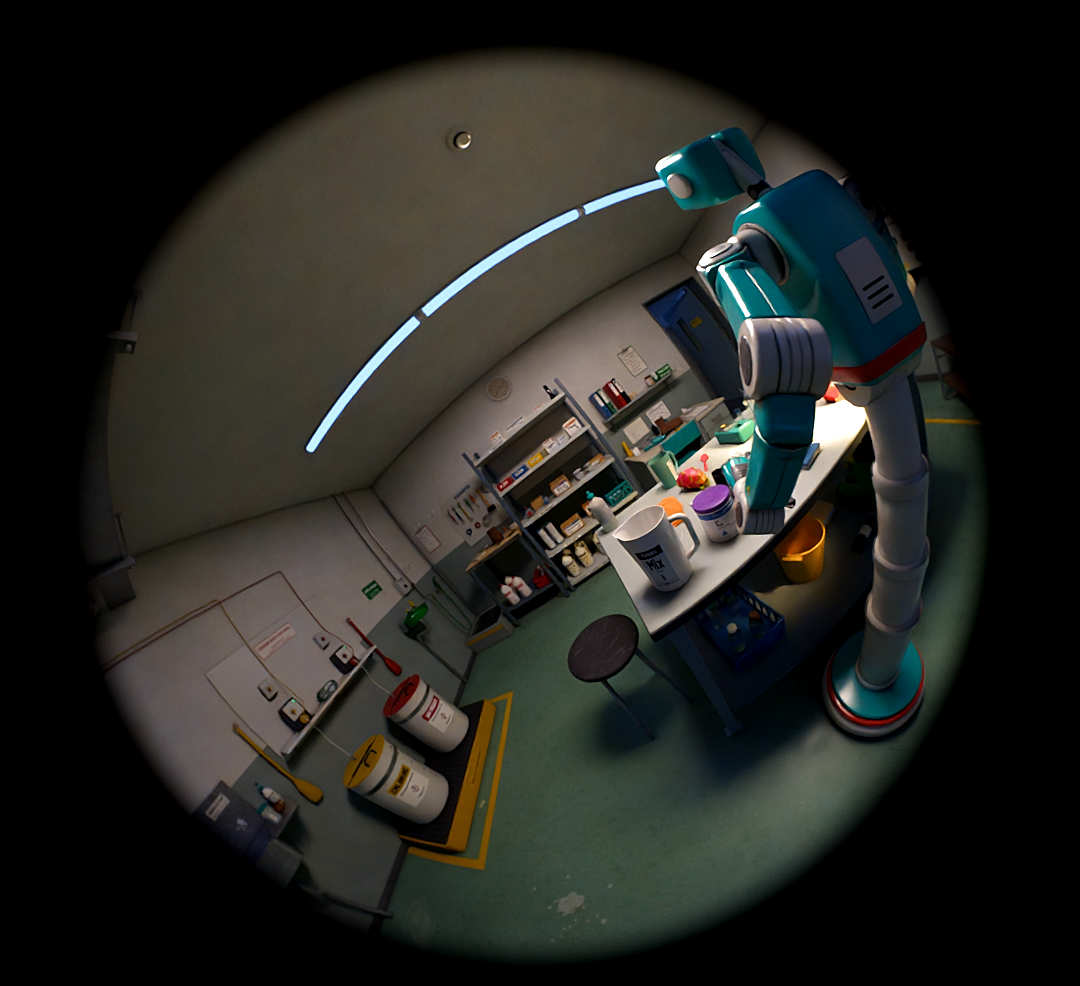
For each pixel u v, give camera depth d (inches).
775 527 9.17
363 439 75.24
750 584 37.14
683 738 27.65
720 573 16.87
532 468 90.16
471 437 106.59
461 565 119.88
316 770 26.65
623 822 19.64
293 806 13.63
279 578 50.89
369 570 85.10
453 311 52.36
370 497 110.69
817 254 3.66
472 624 117.20
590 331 92.96
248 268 11.77
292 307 22.23
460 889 13.49
